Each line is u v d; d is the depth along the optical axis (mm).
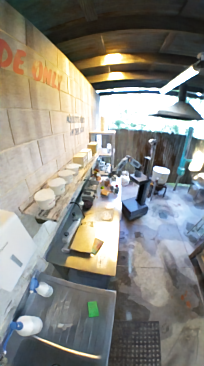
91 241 958
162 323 795
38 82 576
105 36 716
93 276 1222
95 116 2288
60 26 534
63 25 529
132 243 1881
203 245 1243
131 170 3718
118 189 1664
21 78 441
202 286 1050
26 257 480
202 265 1179
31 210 605
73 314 509
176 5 277
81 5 337
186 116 1679
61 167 1093
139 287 1233
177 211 2502
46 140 797
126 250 1769
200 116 1605
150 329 761
